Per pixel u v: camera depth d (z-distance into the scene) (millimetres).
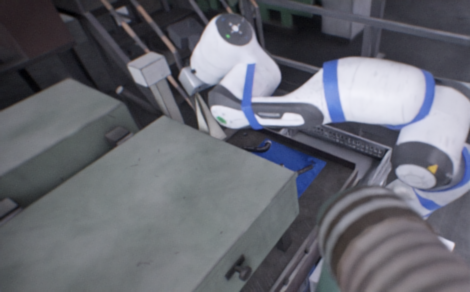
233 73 626
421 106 500
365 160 1723
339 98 528
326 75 531
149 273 614
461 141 521
